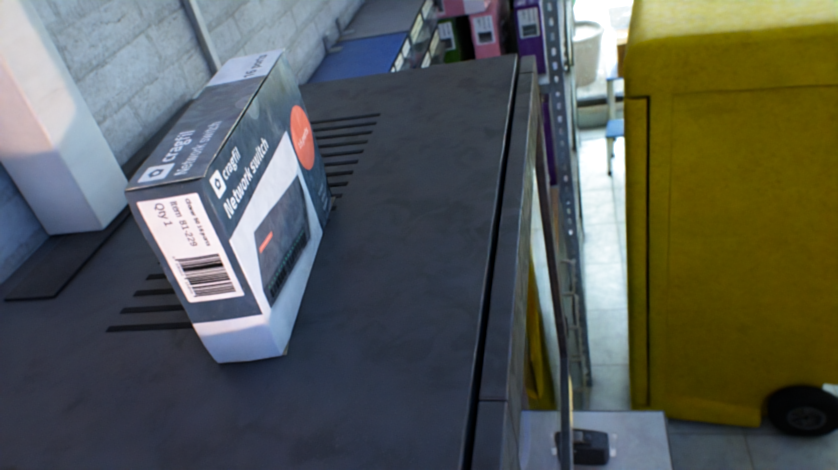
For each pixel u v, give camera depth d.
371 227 0.536
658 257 1.843
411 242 0.507
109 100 0.744
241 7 1.047
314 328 0.449
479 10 1.758
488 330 0.418
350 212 0.563
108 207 0.630
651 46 1.516
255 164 0.428
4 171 0.606
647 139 1.746
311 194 0.527
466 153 0.604
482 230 0.500
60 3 0.686
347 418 0.379
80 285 0.558
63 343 0.496
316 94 0.803
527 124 0.633
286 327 0.442
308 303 0.473
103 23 0.745
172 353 0.460
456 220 0.519
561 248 1.831
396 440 0.359
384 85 0.781
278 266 0.443
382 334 0.429
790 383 2.020
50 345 0.498
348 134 0.690
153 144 0.780
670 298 1.934
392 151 0.639
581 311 2.219
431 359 0.402
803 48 1.430
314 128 0.722
